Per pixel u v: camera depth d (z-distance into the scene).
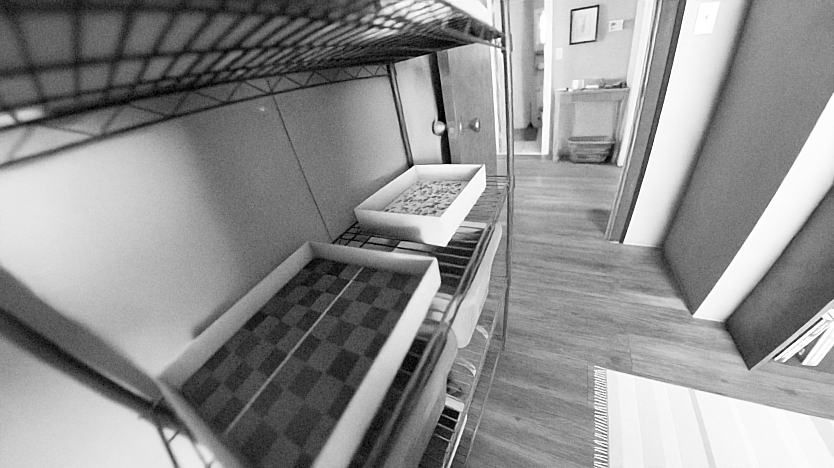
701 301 0.901
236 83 0.314
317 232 0.493
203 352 0.276
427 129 0.850
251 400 0.224
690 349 0.842
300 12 0.161
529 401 0.859
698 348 0.835
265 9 0.139
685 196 1.124
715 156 0.895
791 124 0.543
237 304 0.317
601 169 2.431
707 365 0.776
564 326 1.087
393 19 0.139
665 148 1.072
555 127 2.626
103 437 0.216
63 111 0.164
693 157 1.028
